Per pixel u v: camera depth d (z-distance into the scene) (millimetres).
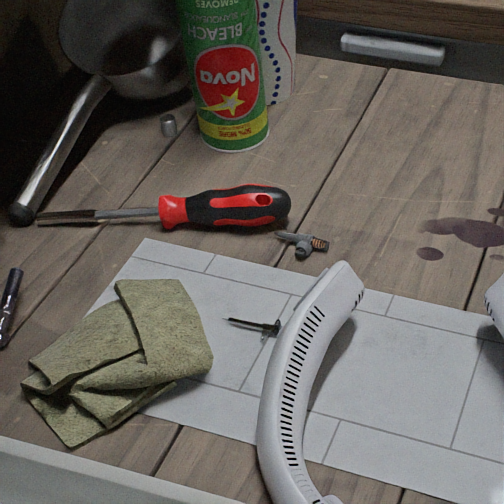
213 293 638
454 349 592
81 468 487
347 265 573
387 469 525
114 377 543
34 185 696
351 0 895
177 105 819
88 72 755
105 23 830
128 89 768
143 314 568
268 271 653
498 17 854
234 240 682
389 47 911
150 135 786
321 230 687
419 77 842
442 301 627
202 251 672
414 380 574
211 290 641
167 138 782
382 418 553
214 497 471
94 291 645
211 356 565
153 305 584
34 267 665
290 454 491
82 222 702
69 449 545
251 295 636
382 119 794
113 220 703
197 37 683
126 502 488
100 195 726
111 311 600
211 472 529
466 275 646
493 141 765
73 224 700
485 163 743
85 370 545
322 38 960
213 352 597
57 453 495
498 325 547
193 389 574
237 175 741
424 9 874
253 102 736
